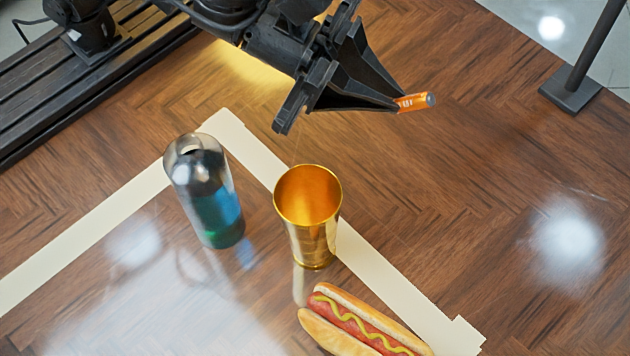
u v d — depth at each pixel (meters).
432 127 0.860
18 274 0.775
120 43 0.878
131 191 0.824
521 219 0.795
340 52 0.602
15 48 2.045
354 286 0.759
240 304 0.752
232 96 0.890
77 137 0.864
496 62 0.908
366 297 0.753
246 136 0.859
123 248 0.788
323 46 0.571
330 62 0.569
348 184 0.823
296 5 0.510
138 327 0.742
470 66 0.905
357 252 0.779
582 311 0.741
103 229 0.800
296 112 0.567
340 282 0.762
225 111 0.878
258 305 0.751
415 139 0.852
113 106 0.886
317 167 0.668
